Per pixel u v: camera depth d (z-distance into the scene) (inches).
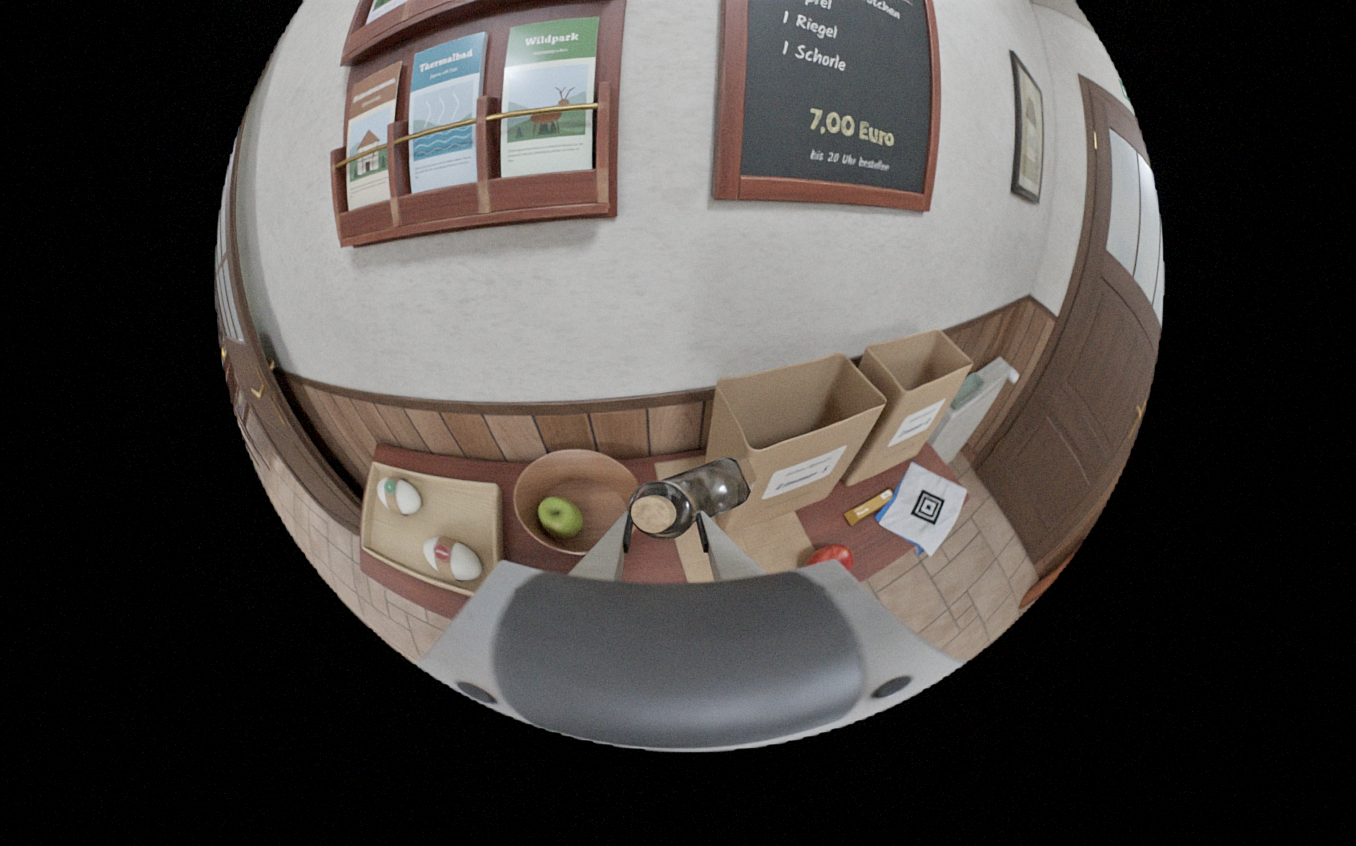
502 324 17.07
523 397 19.48
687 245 17.83
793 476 15.88
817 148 16.67
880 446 18.20
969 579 19.22
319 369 13.55
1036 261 34.12
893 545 14.51
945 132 18.61
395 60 8.67
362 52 6.39
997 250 26.99
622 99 13.92
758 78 14.39
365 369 15.33
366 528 8.28
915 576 27.18
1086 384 18.33
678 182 16.29
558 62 11.48
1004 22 14.03
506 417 19.61
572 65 11.70
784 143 16.17
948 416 30.10
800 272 20.33
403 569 7.28
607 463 20.30
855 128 16.61
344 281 12.64
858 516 17.27
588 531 16.89
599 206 13.70
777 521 18.28
